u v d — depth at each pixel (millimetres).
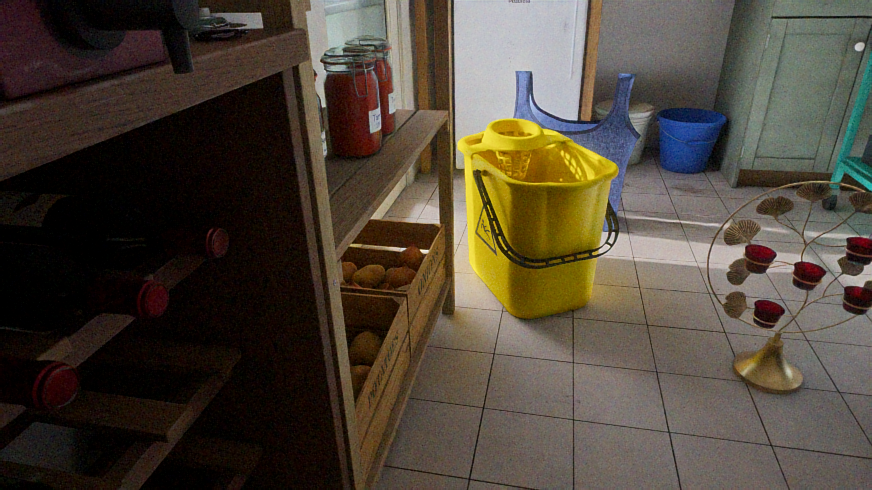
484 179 1584
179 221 642
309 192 631
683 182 2531
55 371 359
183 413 610
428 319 1387
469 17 2331
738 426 1220
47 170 648
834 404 1272
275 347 700
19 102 260
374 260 1577
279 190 595
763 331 1523
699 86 2819
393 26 2194
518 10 2280
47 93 278
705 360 1421
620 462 1142
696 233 2067
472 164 1651
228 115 567
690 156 2575
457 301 1695
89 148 622
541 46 2324
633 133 1946
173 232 544
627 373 1384
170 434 589
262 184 596
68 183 650
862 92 2012
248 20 1193
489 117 2503
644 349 1467
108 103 306
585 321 1586
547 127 1960
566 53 2316
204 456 773
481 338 1527
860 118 2051
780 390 1300
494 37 2346
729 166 2503
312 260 633
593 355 1450
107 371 789
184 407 618
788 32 2128
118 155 618
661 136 2639
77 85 295
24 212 554
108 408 619
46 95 273
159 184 624
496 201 1532
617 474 1115
